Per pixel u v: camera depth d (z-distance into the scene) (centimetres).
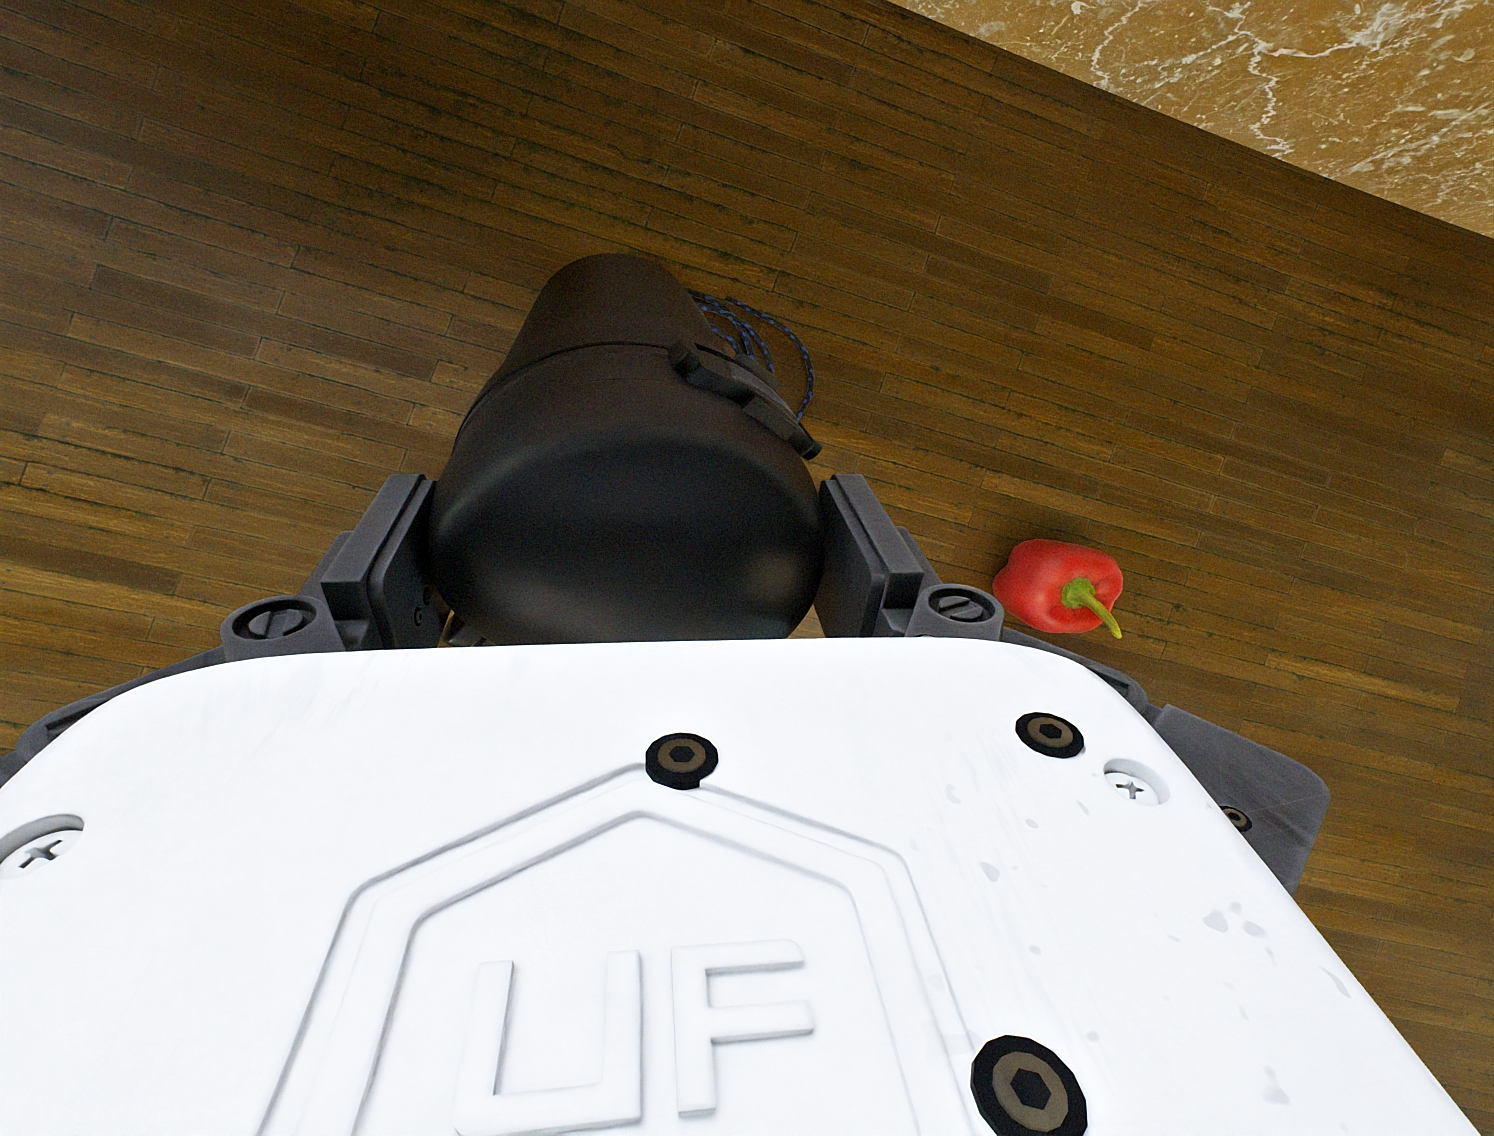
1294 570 63.9
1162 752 6.9
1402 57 50.4
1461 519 66.7
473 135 50.4
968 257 57.2
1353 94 53.9
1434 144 56.9
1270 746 64.2
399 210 49.7
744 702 6.9
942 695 7.2
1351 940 66.6
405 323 50.1
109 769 6.0
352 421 49.8
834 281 55.4
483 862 5.3
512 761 6.1
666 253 53.0
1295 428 63.2
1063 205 58.4
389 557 11.0
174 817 5.6
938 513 57.7
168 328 47.6
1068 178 58.4
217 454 48.5
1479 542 67.2
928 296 56.7
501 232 51.0
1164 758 6.8
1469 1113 69.3
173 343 47.7
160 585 48.2
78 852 5.4
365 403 49.9
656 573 11.7
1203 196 60.6
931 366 57.0
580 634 12.5
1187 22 51.1
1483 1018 69.3
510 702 6.7
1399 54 50.2
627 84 52.0
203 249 47.8
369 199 49.4
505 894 5.2
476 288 50.9
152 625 48.2
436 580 12.3
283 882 5.1
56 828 5.7
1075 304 59.0
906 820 5.8
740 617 12.6
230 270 48.1
